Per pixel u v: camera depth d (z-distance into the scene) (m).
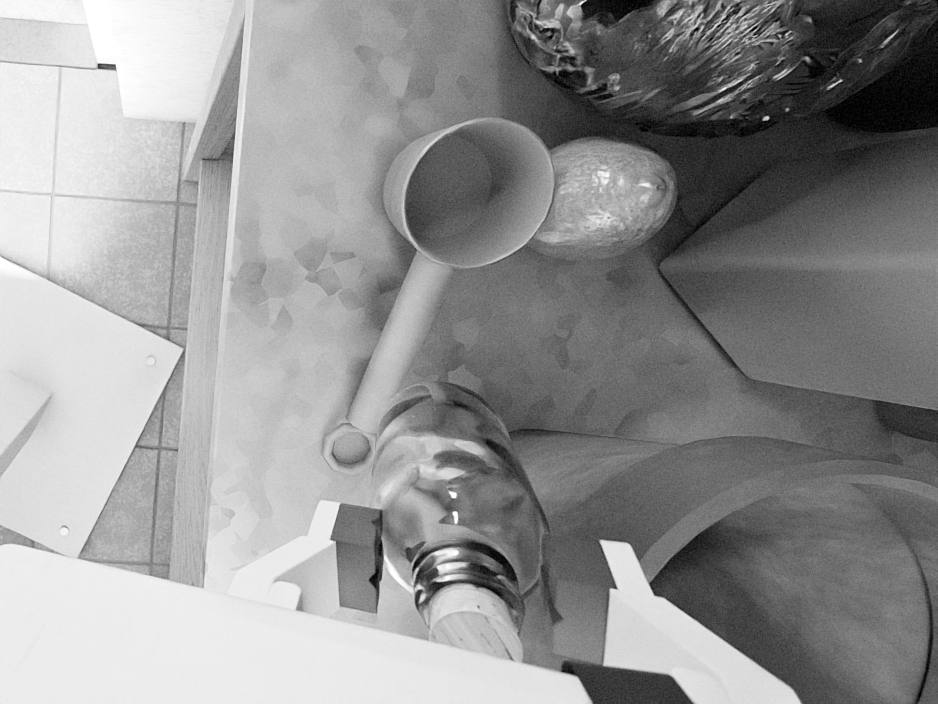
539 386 0.276
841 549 0.191
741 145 0.269
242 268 0.269
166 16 0.667
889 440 0.282
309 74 0.263
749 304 0.242
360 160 0.266
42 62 1.087
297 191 0.267
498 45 0.264
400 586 0.282
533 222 0.229
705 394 0.278
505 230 0.241
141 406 1.131
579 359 0.275
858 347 0.216
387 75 0.264
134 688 0.085
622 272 0.273
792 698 0.078
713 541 0.232
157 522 1.163
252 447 0.275
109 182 1.111
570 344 0.275
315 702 0.079
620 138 0.219
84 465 1.138
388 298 0.271
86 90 1.096
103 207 1.114
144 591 0.104
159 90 0.929
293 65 0.262
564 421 0.278
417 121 0.265
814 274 0.209
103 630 0.097
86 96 1.097
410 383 0.275
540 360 0.275
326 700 0.079
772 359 0.254
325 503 0.138
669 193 0.211
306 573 0.120
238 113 0.273
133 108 1.038
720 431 0.280
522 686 0.077
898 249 0.185
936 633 0.178
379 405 0.254
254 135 0.264
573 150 0.224
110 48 1.018
